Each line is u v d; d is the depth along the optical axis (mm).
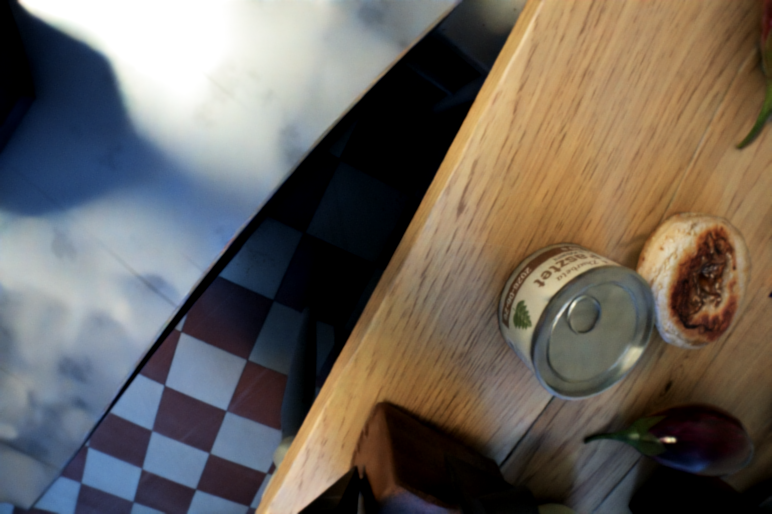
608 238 213
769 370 278
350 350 224
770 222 229
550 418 250
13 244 175
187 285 196
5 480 220
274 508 246
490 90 188
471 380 230
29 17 146
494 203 198
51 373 201
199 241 190
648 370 252
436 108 829
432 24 172
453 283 209
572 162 197
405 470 175
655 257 196
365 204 942
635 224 213
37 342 194
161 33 157
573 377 187
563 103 186
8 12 143
